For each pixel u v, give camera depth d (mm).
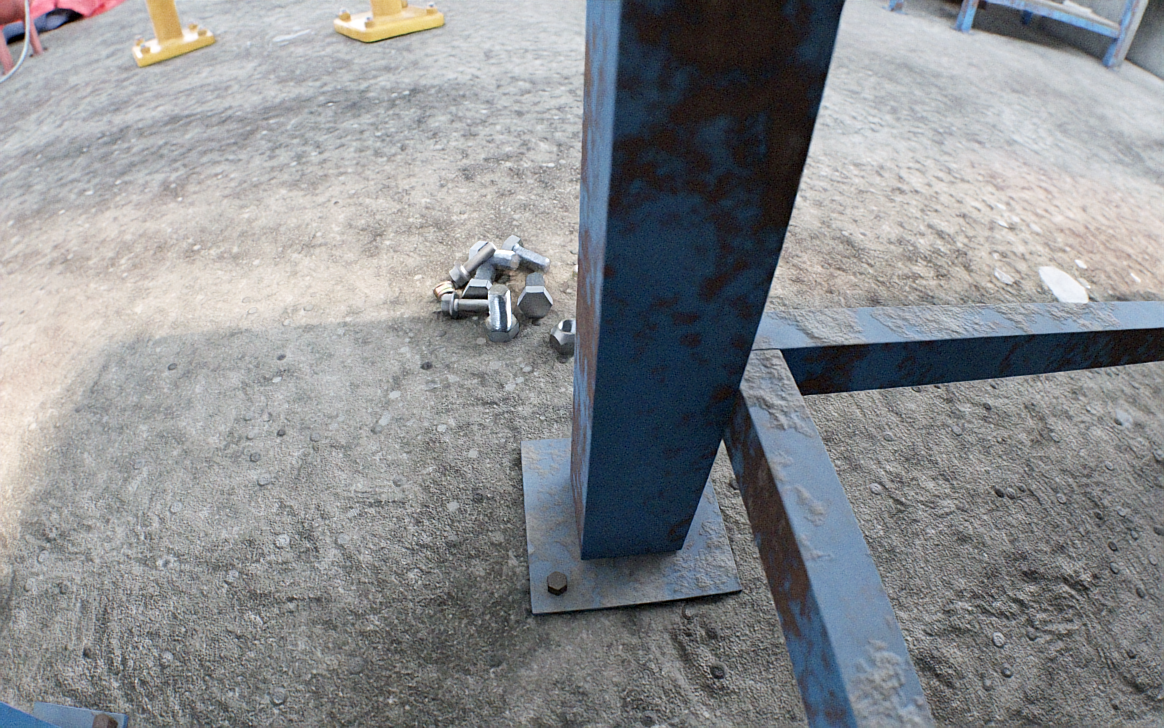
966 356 314
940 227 717
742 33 156
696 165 187
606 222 201
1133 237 758
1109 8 1879
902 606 359
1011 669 319
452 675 332
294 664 329
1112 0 1850
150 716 293
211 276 611
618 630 355
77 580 352
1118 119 1289
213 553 379
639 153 183
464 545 396
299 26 1466
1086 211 805
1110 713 285
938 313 316
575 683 331
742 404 270
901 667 178
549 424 473
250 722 300
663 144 181
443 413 478
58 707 282
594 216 226
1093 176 926
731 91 169
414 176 766
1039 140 1029
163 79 1199
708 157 185
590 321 260
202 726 294
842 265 639
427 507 416
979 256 672
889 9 1921
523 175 766
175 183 782
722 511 417
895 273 633
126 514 395
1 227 725
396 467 440
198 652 327
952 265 653
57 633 321
